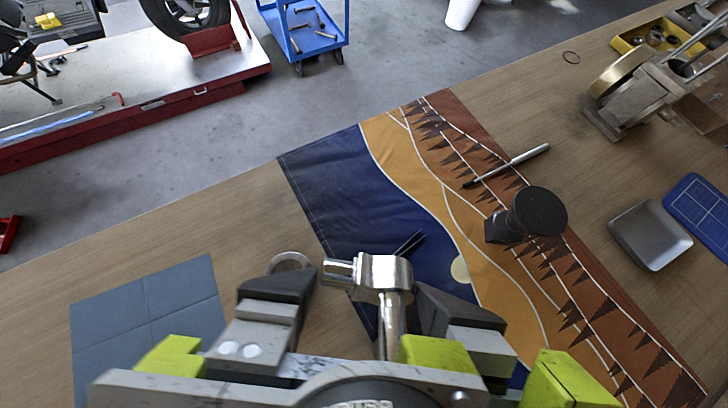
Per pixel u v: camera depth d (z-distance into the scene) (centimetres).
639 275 38.8
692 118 50.9
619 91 45.2
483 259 37.9
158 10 124.5
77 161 135.6
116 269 33.8
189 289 33.5
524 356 33.4
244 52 150.7
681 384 33.4
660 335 35.6
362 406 6.0
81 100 130.1
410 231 38.7
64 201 127.0
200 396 6.9
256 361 7.8
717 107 48.6
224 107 155.6
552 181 44.1
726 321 37.1
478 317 10.8
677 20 64.6
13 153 121.8
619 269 38.9
